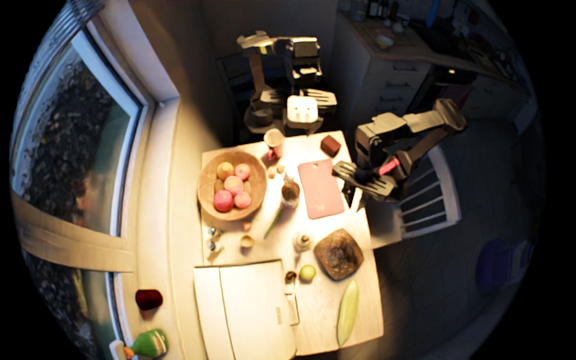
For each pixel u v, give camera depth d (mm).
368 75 1091
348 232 691
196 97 948
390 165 688
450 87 1040
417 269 1227
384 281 1233
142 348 286
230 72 1620
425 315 1047
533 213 1008
